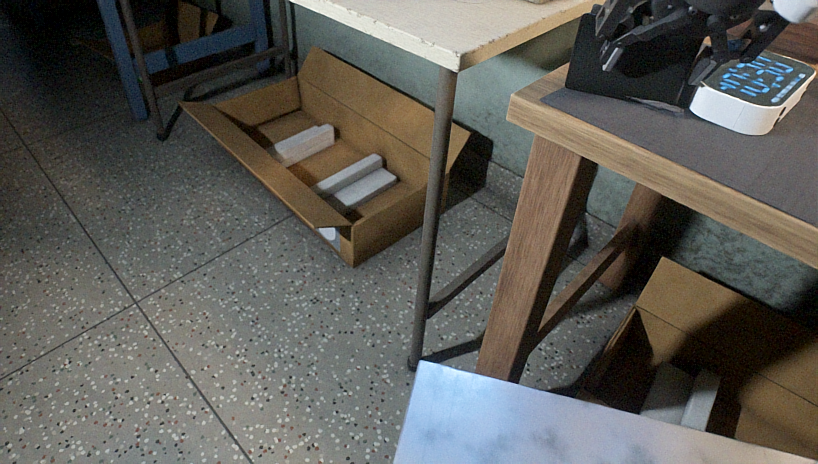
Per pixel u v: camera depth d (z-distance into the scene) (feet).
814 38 2.048
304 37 6.460
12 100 6.390
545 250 2.078
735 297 3.301
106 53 6.329
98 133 5.824
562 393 3.446
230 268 4.263
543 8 2.281
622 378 3.523
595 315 3.962
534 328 2.522
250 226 4.666
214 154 5.539
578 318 3.937
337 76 5.589
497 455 1.338
